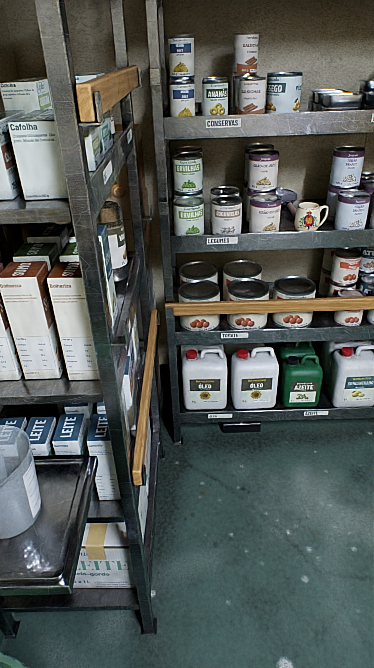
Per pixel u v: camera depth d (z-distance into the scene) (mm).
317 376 1809
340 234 1452
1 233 1359
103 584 1281
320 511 1652
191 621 1350
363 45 1551
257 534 1583
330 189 1561
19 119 642
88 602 1262
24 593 671
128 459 934
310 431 1994
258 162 1475
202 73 1593
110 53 1559
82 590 1290
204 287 1679
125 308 1108
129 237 1474
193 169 1481
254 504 1686
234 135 1290
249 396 1859
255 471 1817
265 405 1890
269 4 1487
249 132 1286
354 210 1447
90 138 802
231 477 1795
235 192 1528
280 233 1449
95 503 1067
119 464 936
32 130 629
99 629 1340
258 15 1503
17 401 844
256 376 1804
